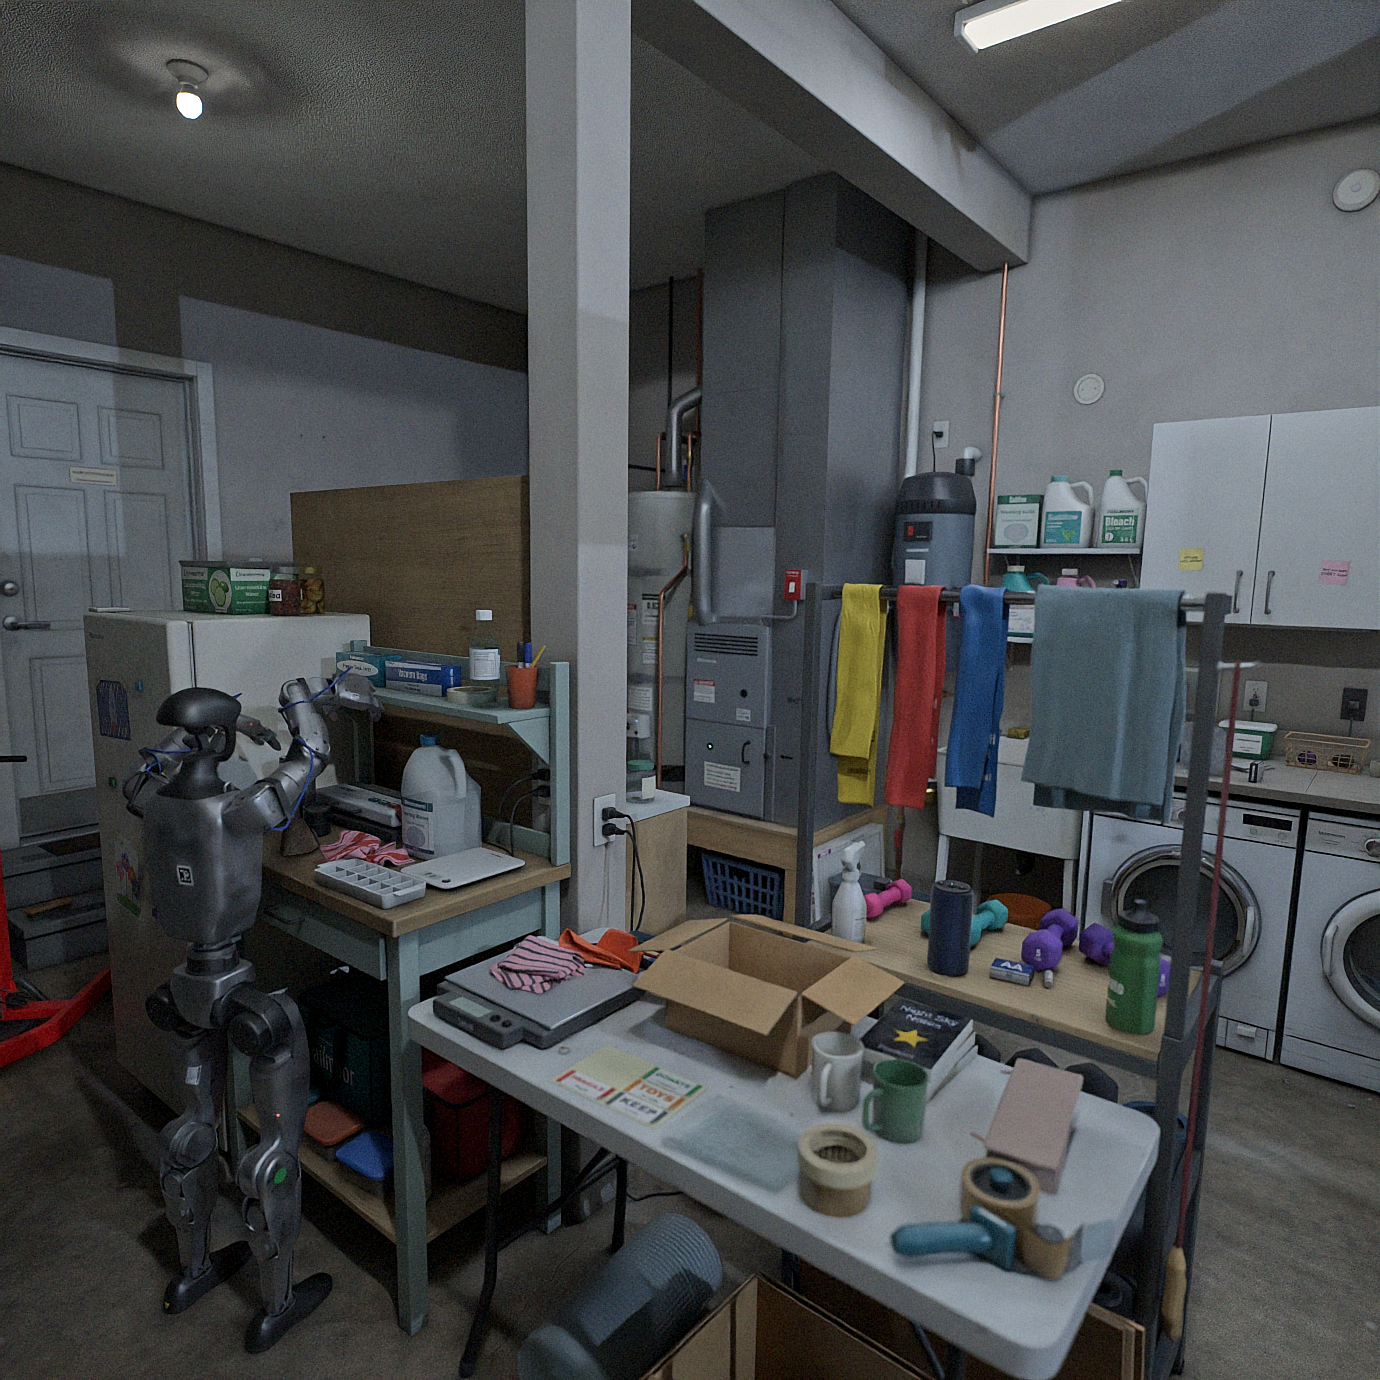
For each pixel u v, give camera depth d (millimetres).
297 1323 1893
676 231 4190
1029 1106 1315
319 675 2454
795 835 3830
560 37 1861
